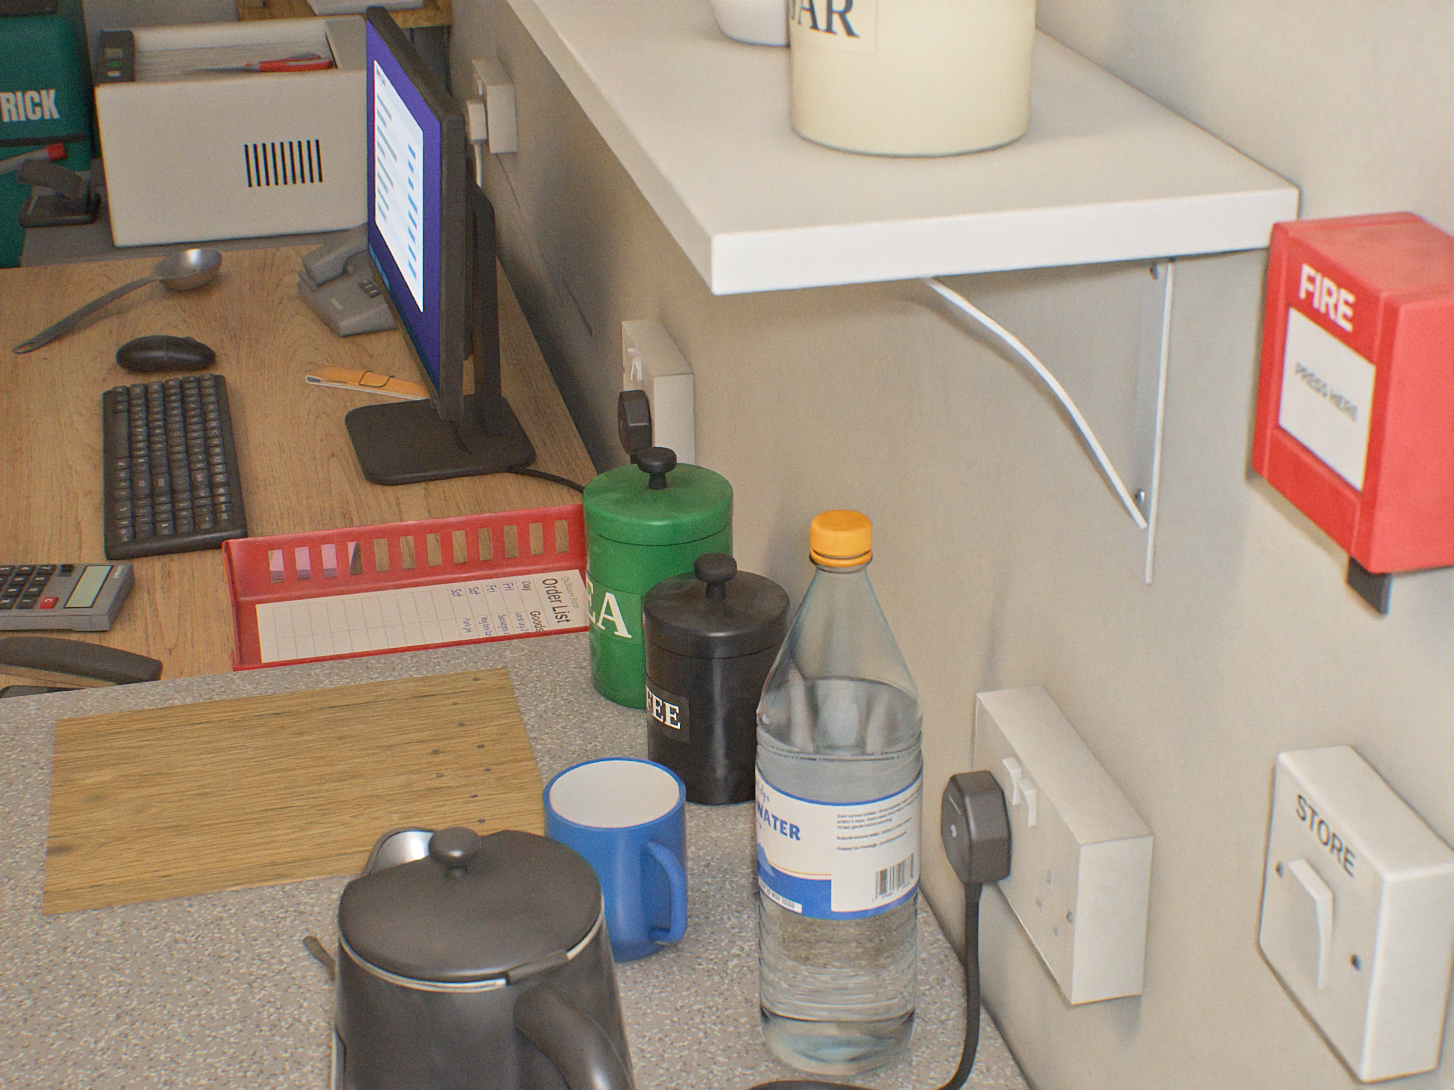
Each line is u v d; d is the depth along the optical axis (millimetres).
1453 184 738
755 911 1415
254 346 2760
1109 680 1088
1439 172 746
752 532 1830
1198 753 992
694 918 1409
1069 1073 1206
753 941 1386
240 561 2110
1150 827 1056
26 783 1565
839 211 819
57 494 2364
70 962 1375
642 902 1344
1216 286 923
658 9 1132
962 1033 1302
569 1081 965
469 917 1017
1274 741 915
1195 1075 1034
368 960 1008
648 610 1501
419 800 1534
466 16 3394
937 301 1288
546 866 1056
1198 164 869
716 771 1515
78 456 2455
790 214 817
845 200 832
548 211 2768
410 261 2316
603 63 1030
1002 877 1151
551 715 1642
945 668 1349
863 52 868
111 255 3158
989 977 1328
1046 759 1115
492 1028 1000
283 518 2302
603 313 2443
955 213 816
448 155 2099
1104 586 1081
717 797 1523
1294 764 835
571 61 1057
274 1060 1287
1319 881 814
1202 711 983
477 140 2988
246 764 1579
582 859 1069
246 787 1552
